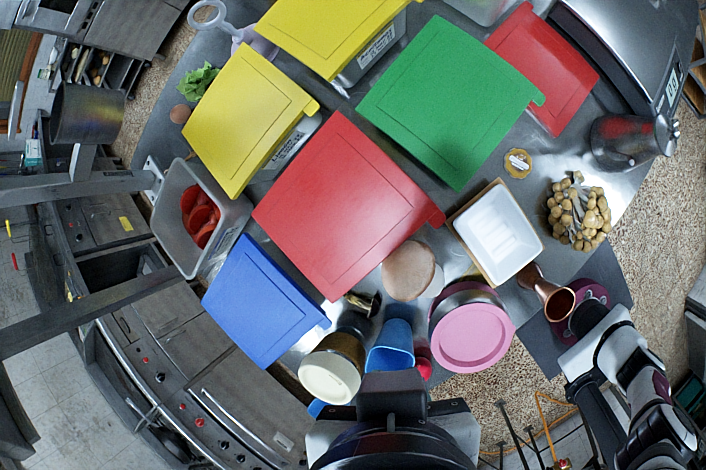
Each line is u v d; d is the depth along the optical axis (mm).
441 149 274
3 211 1013
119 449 855
